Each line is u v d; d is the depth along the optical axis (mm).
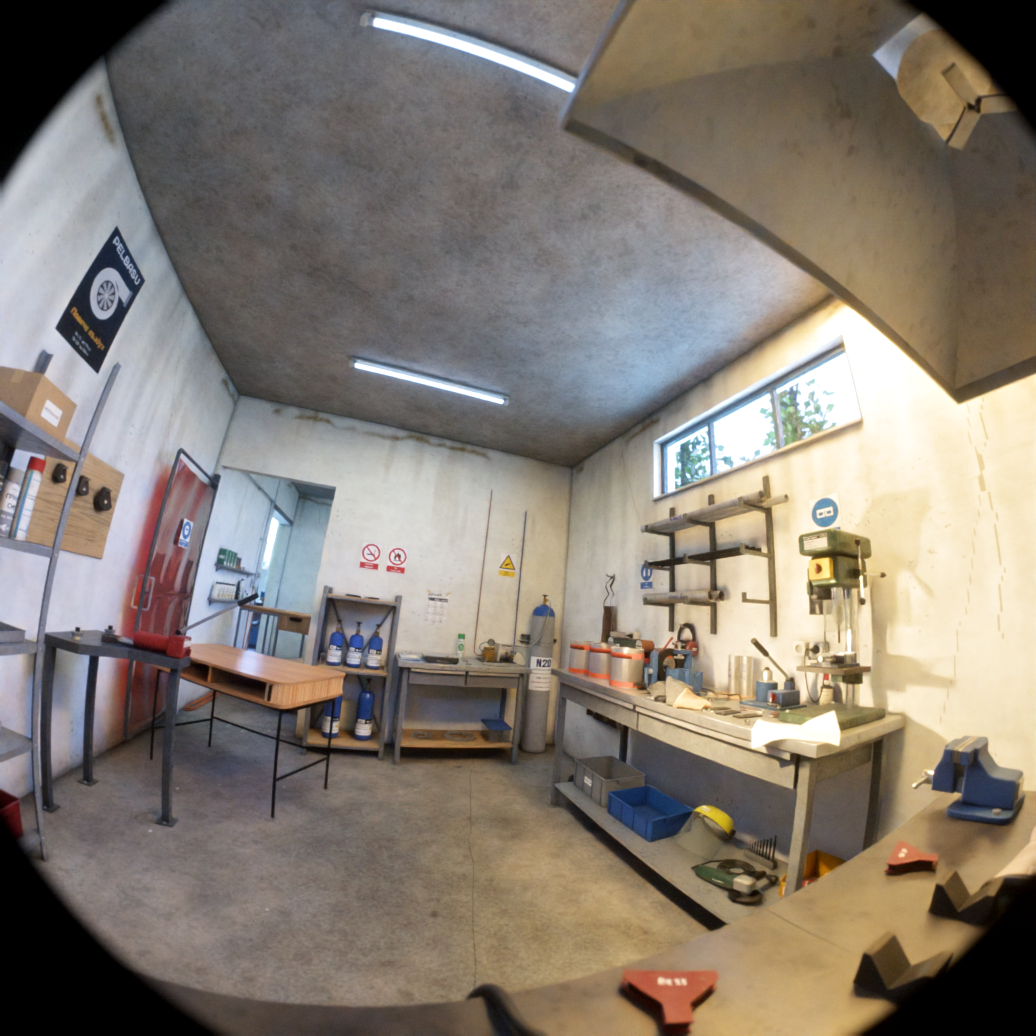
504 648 3666
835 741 1007
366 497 3678
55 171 777
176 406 2358
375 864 1520
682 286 1962
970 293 461
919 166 363
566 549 4334
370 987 810
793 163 353
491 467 4225
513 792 2563
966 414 1189
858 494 1605
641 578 3027
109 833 1056
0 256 693
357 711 3018
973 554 1114
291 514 6477
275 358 2838
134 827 1184
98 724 1673
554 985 262
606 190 1500
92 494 1605
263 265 1940
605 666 2305
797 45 268
